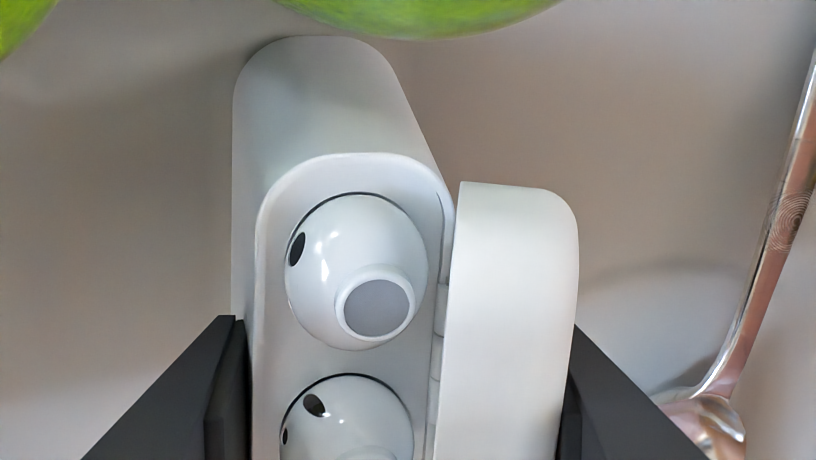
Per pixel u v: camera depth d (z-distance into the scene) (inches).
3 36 4.97
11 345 7.70
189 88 7.19
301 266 5.80
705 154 7.90
